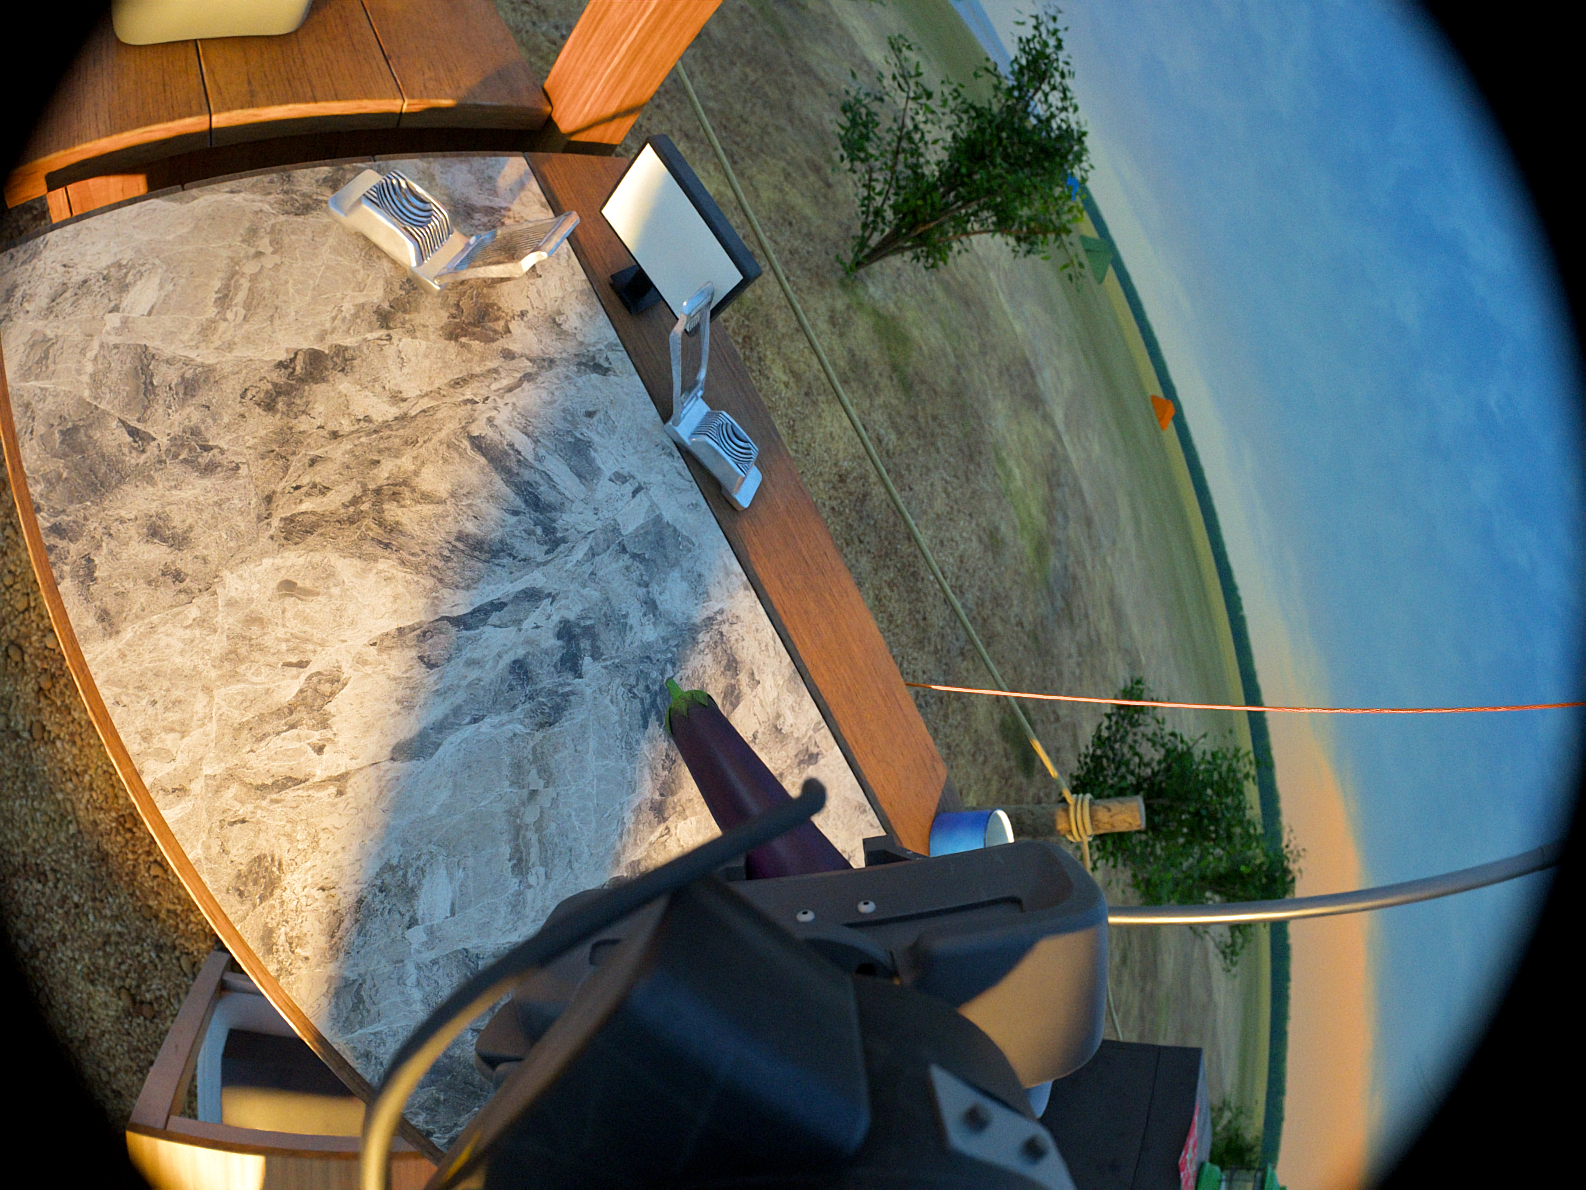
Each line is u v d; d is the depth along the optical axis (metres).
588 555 0.428
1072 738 3.402
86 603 0.183
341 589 0.294
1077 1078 0.689
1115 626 5.226
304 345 0.302
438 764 0.311
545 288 0.458
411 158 0.387
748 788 0.258
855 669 0.637
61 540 0.176
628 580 0.448
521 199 0.460
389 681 0.303
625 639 0.432
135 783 0.187
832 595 0.642
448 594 0.343
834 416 2.231
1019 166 2.153
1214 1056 6.759
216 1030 0.456
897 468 2.507
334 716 0.275
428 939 0.275
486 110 0.466
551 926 0.066
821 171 2.916
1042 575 3.716
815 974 0.076
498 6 1.470
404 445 0.343
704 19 0.462
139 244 0.220
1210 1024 6.537
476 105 0.451
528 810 0.343
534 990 0.136
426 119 0.427
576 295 0.482
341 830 0.260
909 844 0.627
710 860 0.077
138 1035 0.423
